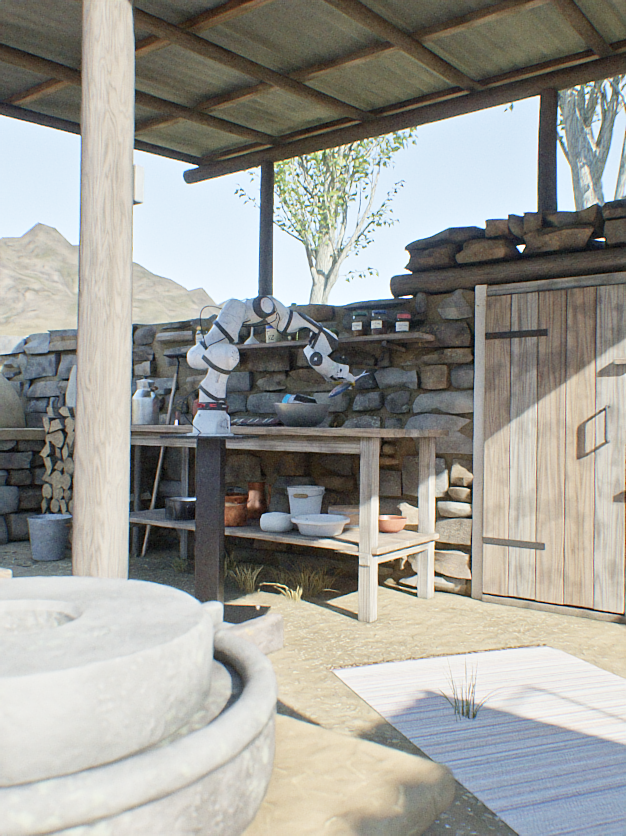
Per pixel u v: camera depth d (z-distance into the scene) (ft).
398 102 13.718
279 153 14.595
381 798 2.130
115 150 4.482
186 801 1.711
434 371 12.066
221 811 1.813
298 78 11.958
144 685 1.863
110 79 4.477
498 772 5.766
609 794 5.442
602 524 10.418
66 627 2.101
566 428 10.730
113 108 4.480
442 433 11.499
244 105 13.569
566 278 10.839
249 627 2.817
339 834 1.939
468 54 11.672
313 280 24.934
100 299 4.455
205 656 2.147
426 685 7.684
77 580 2.727
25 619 2.397
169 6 9.683
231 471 14.680
